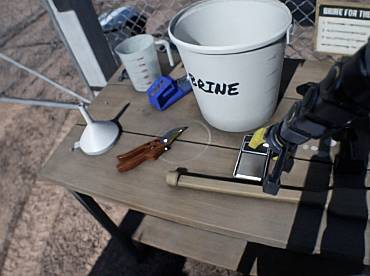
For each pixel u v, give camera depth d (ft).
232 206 1.839
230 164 2.071
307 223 1.637
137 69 2.693
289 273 2.840
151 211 1.988
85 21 4.369
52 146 6.289
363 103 0.814
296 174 1.888
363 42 2.298
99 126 2.432
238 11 2.216
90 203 2.818
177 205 1.935
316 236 1.568
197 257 3.209
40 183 5.572
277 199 1.762
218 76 1.821
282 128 1.404
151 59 2.682
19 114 7.646
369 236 1.474
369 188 1.675
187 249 3.303
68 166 2.420
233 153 2.133
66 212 4.937
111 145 2.449
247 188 1.836
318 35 2.449
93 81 5.258
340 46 2.432
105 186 2.181
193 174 2.083
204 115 2.362
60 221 4.827
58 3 4.059
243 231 1.705
